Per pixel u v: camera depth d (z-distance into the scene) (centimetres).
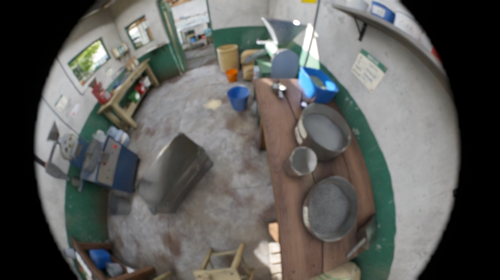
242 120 159.4
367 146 43.9
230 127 155.0
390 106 25.1
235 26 151.7
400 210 18.1
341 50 42.7
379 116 33.2
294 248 31.9
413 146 15.4
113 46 72.6
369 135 41.8
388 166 29.8
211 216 108.7
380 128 33.8
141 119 176.0
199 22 356.2
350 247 27.7
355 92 45.6
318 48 63.1
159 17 89.3
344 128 43.5
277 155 47.9
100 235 57.6
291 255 30.7
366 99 39.1
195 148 103.7
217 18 130.4
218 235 99.9
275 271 75.3
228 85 197.1
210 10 111.4
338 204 37.2
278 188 42.2
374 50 21.1
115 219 92.7
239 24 148.3
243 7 113.9
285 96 63.7
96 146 61.8
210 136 150.0
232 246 94.8
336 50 46.8
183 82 216.1
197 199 116.4
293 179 43.4
